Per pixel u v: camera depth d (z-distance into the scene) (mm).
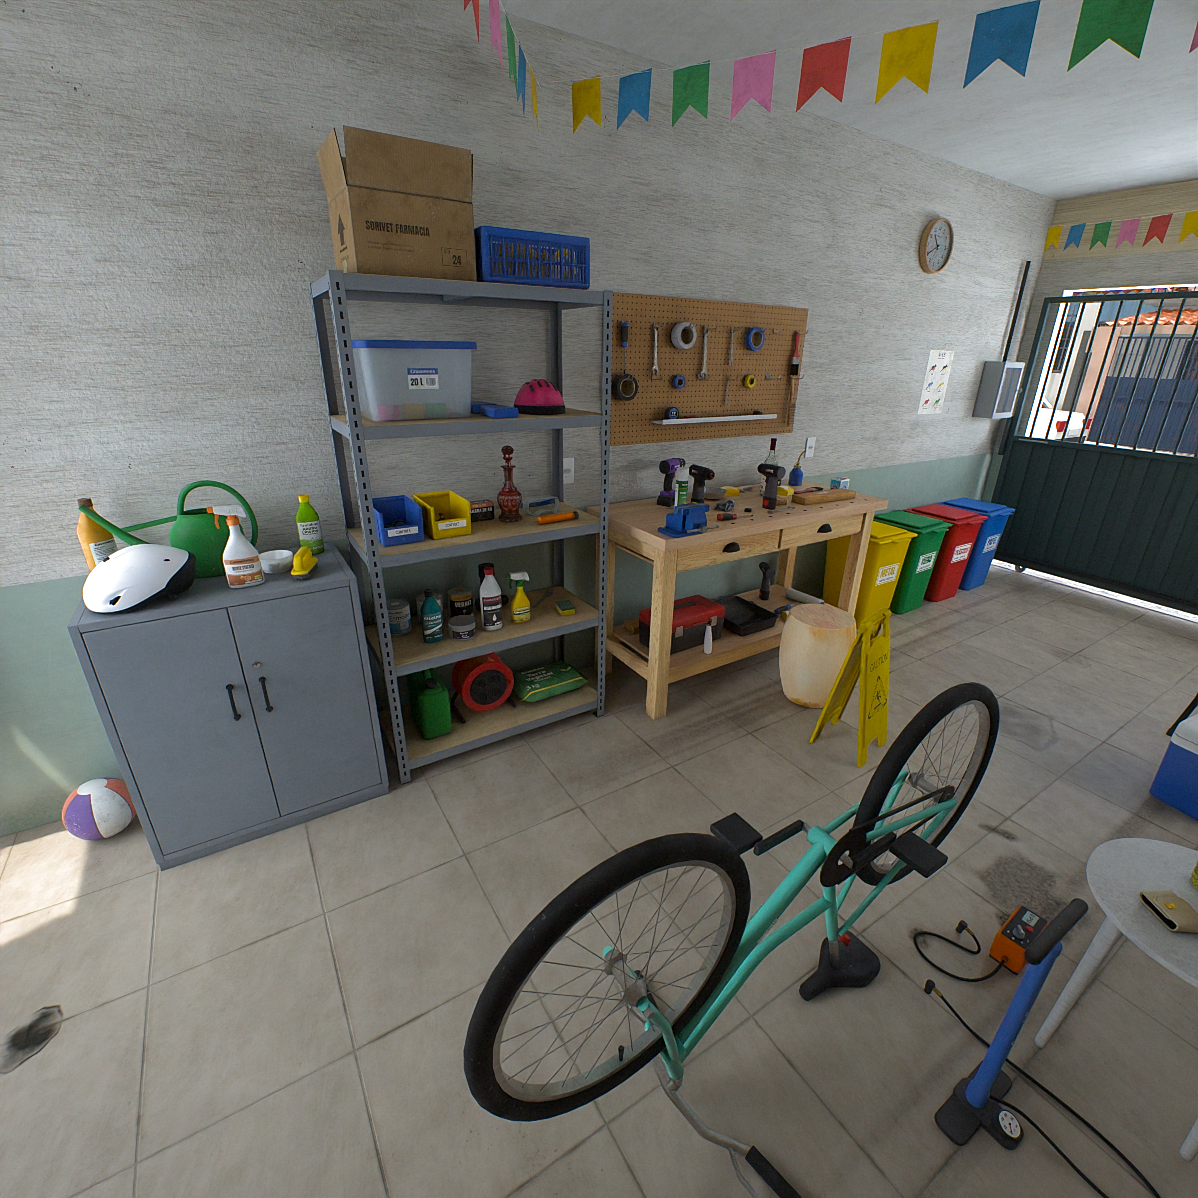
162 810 1816
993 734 1582
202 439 1936
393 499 2219
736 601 3310
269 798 1992
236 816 1950
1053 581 4518
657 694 2680
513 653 2900
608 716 2755
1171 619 3883
